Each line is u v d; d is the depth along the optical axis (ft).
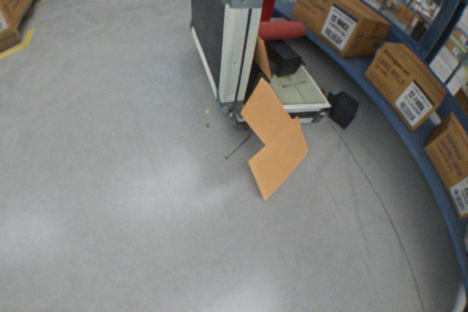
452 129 1.032
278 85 1.914
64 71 2.428
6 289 1.091
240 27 1.057
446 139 1.081
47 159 1.756
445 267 1.022
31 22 3.485
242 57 1.253
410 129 1.503
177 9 3.404
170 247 1.431
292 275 1.308
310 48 2.954
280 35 1.772
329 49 2.136
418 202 1.551
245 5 0.930
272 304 1.199
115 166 1.753
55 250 1.344
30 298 1.101
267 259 1.385
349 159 1.855
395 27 2.334
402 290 1.062
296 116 1.920
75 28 3.087
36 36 3.058
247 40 1.143
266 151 1.606
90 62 2.512
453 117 1.150
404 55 1.433
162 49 2.654
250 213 1.577
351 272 1.266
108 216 1.527
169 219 1.541
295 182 1.718
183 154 1.835
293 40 3.033
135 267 1.340
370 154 1.898
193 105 2.132
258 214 1.572
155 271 1.334
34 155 1.771
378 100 1.721
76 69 2.441
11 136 1.877
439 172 1.213
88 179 1.678
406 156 1.902
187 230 1.501
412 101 1.396
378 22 1.646
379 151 1.925
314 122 2.053
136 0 3.690
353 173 1.769
